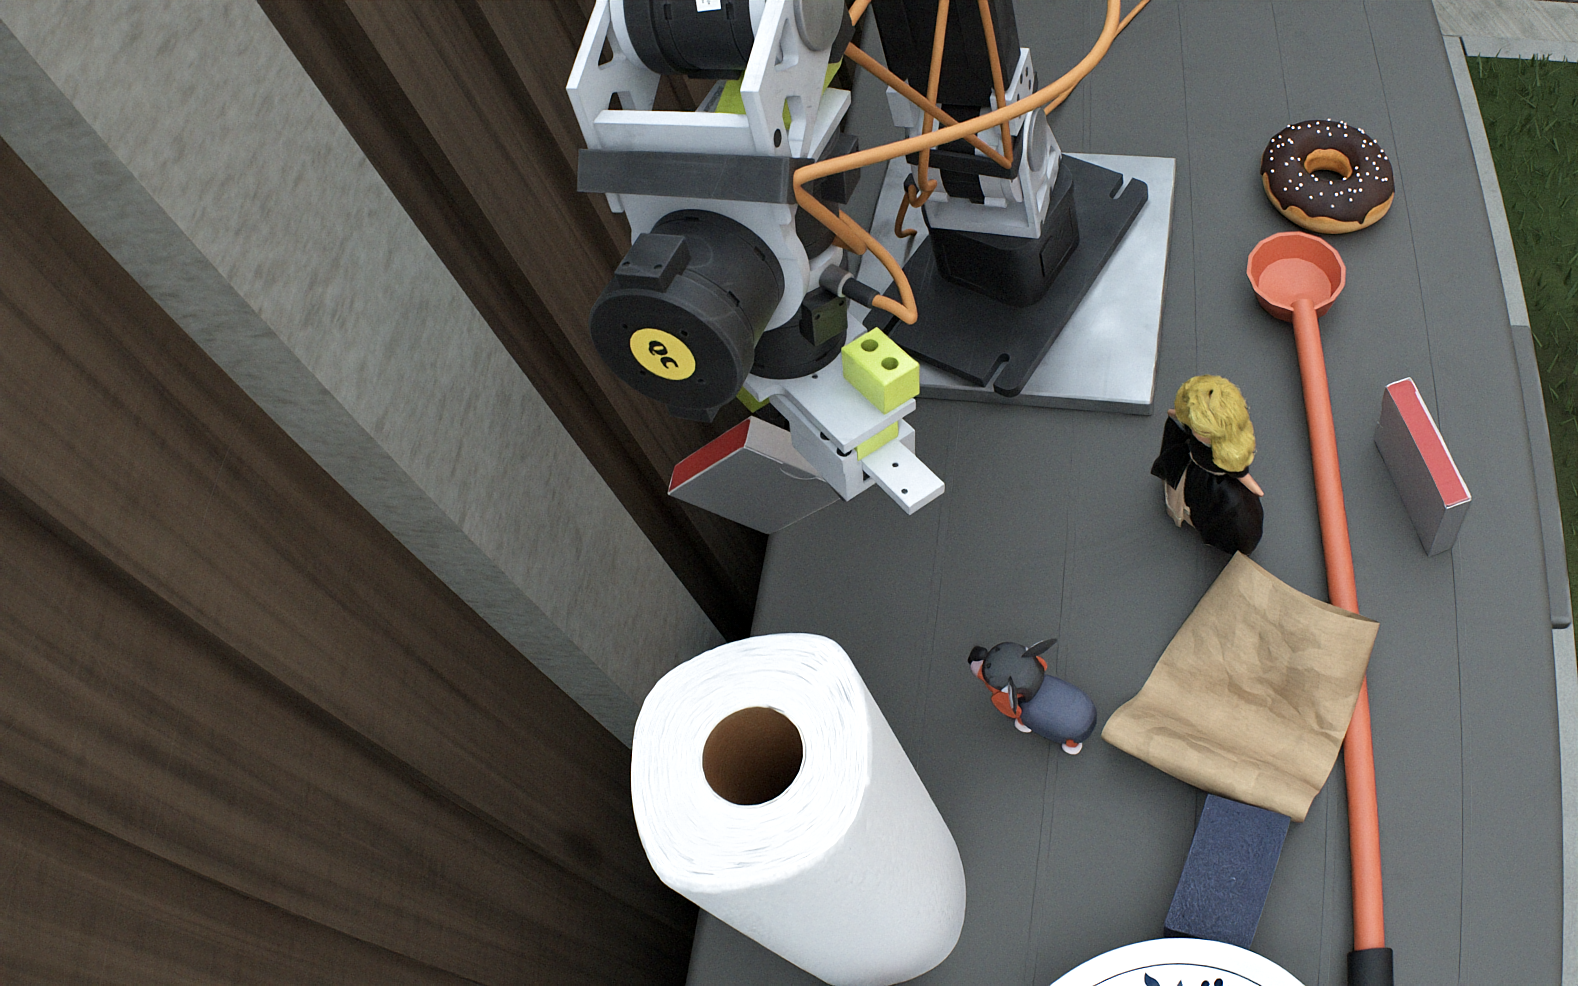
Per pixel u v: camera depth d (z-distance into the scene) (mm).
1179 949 628
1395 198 875
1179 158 946
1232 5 1016
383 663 611
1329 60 958
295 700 553
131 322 451
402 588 638
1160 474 775
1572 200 1480
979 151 746
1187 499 749
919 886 590
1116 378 844
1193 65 991
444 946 650
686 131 441
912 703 790
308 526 561
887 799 515
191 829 470
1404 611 727
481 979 682
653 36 446
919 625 815
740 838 484
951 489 857
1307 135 873
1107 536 809
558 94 769
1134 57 1012
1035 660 710
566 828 792
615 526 781
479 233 701
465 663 694
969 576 822
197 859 470
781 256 475
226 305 462
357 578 597
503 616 712
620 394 865
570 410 811
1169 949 629
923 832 590
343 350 519
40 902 393
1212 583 745
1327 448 769
